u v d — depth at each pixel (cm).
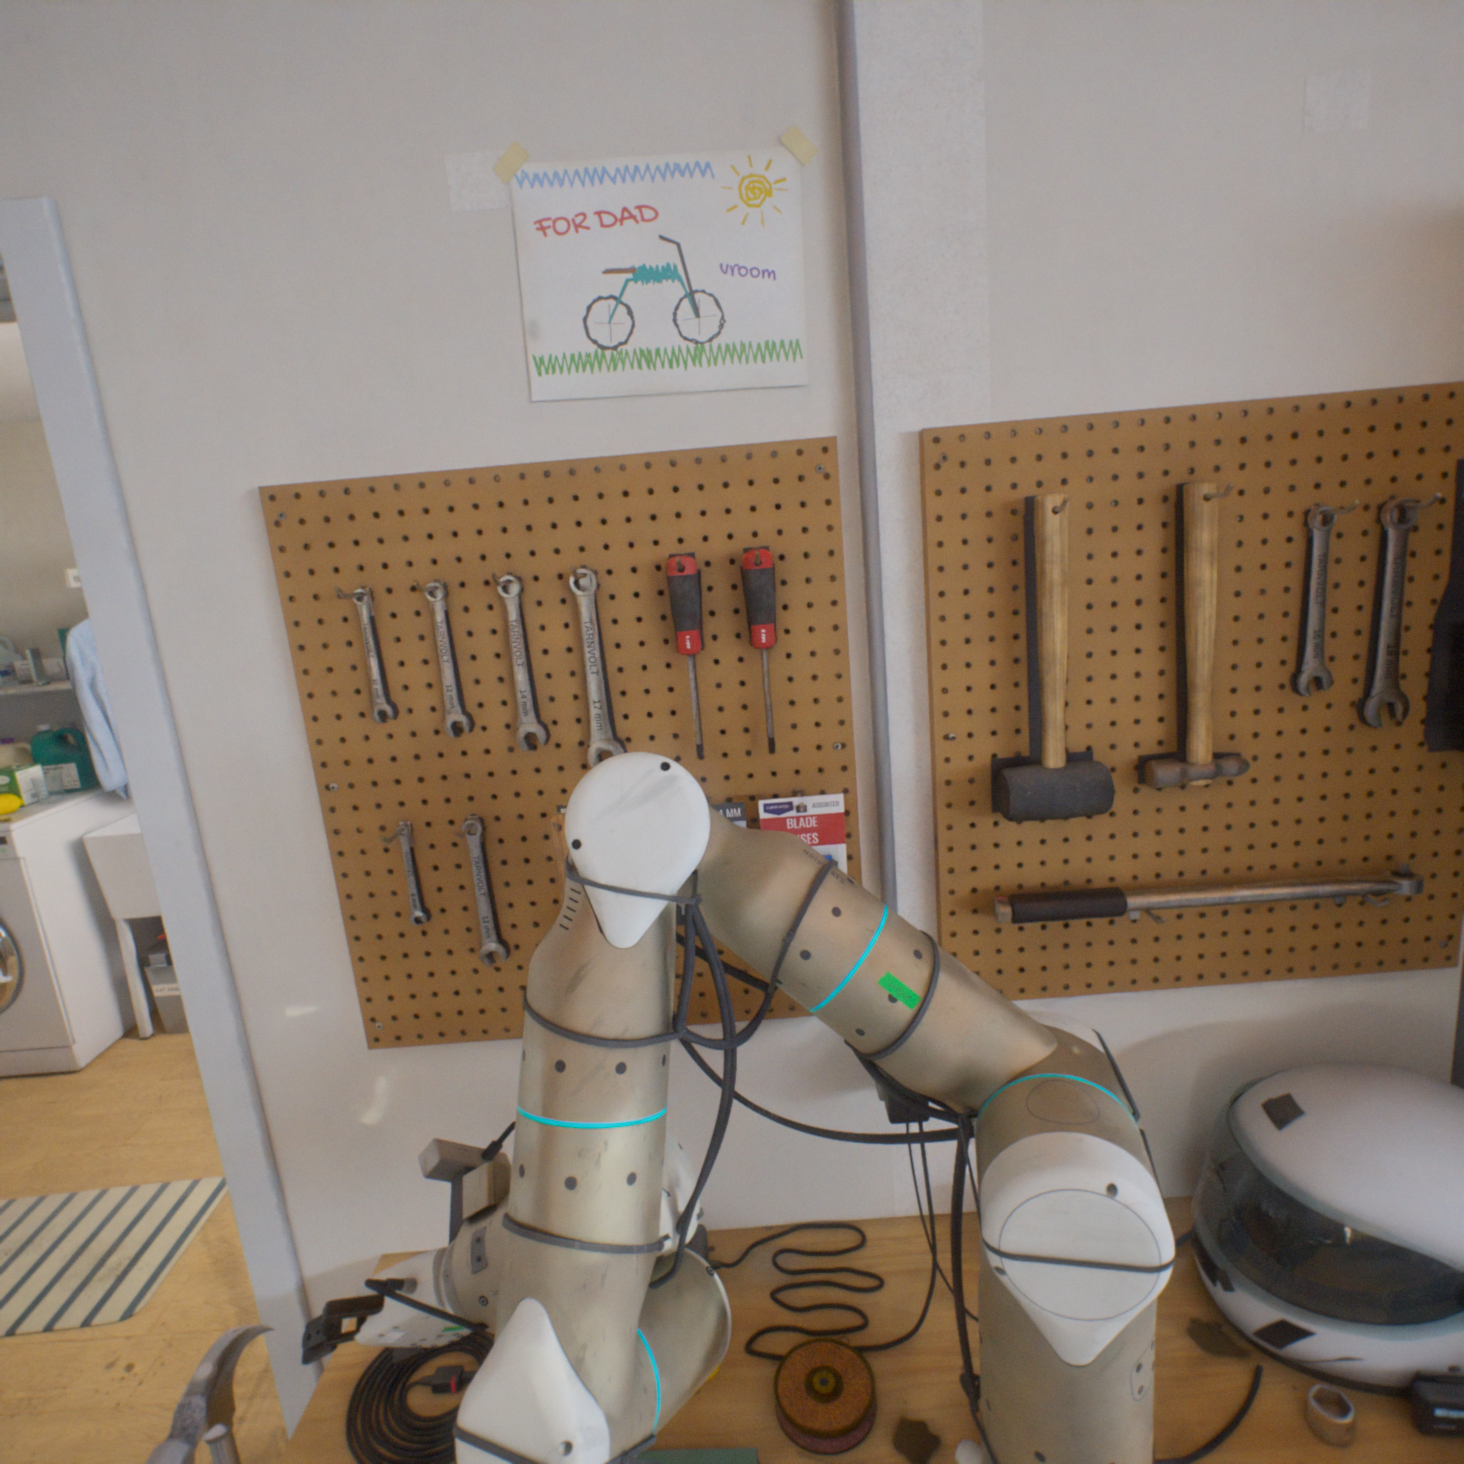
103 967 338.5
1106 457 86.8
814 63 81.6
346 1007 102.4
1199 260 85.2
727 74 81.7
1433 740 92.9
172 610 92.4
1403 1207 77.7
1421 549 88.7
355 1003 102.3
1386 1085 86.0
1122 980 99.0
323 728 92.6
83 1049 325.6
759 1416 85.4
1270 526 88.2
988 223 84.5
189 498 90.0
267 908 99.7
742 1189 107.7
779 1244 105.8
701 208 84.0
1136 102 82.3
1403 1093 84.7
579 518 88.0
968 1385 68.5
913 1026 63.6
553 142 83.0
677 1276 66.8
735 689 91.8
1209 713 89.4
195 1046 101.7
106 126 82.6
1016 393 87.8
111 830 337.9
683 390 87.4
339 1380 93.0
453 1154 79.9
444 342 86.8
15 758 346.9
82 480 88.0
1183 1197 107.7
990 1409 65.3
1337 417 86.0
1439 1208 77.1
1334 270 85.4
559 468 86.9
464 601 89.8
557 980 57.8
